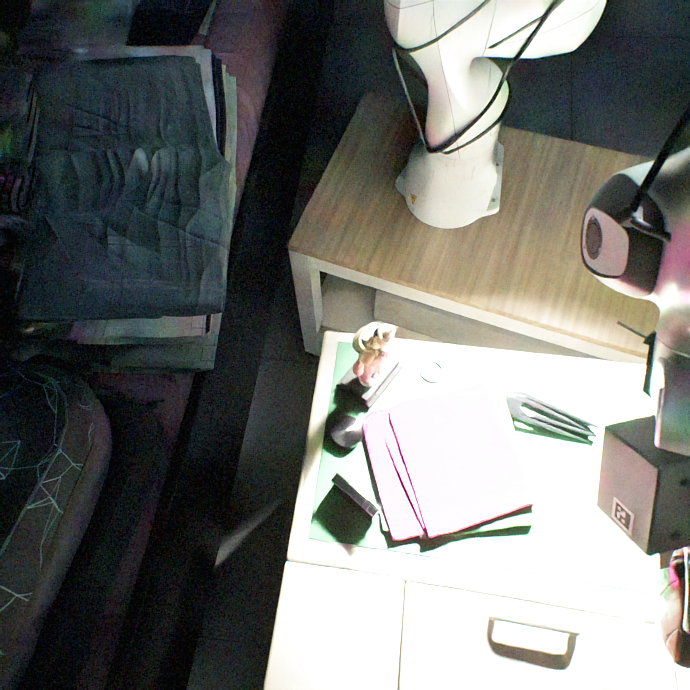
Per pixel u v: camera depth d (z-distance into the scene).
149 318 0.799
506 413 0.696
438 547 0.649
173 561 0.891
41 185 0.879
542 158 1.053
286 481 1.250
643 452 0.408
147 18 1.137
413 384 0.736
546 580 0.635
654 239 0.387
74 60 0.978
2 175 0.943
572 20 0.682
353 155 1.069
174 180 0.867
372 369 0.675
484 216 1.001
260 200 1.167
